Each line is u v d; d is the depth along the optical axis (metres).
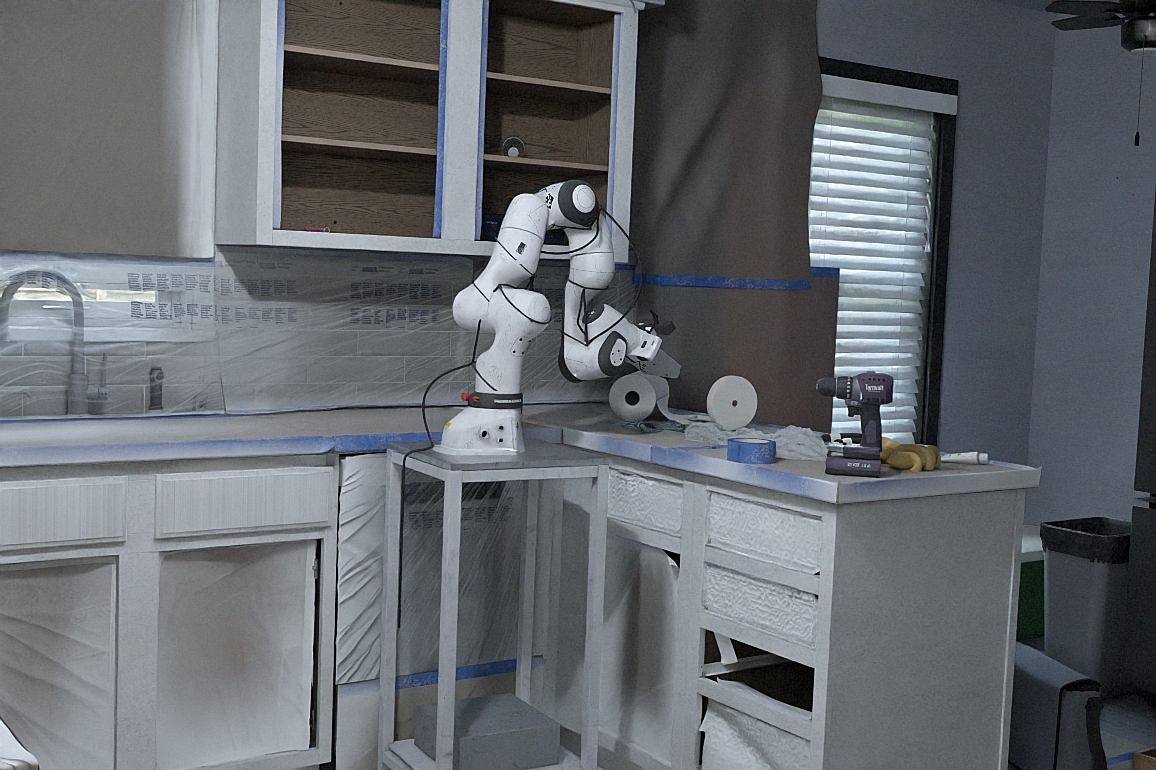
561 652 3.760
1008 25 5.533
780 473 2.988
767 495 3.069
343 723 3.405
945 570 3.108
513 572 3.655
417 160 4.016
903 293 5.362
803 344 5.006
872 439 3.011
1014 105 5.596
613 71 4.110
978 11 5.425
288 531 3.300
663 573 3.417
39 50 3.426
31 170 3.440
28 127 3.426
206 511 3.159
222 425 3.491
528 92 4.158
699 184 4.683
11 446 2.927
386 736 3.398
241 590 3.318
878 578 2.985
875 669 3.004
